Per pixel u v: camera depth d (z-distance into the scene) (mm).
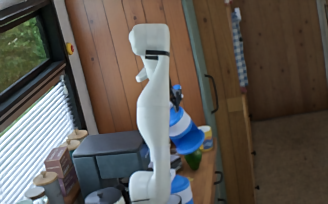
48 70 2079
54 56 2232
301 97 4154
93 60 2363
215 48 2484
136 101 2339
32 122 1892
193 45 2155
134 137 1673
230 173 2648
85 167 1683
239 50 3360
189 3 2258
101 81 2379
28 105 1847
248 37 4208
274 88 4240
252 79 4303
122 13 2238
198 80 2193
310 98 4120
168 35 1348
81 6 2304
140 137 1657
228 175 2656
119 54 2303
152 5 2172
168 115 1329
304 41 4002
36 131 1905
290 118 4193
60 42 2207
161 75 1331
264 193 3167
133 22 2230
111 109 2402
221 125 2591
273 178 3313
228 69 2488
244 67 3414
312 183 3046
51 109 2068
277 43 4112
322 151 3405
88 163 1673
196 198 1739
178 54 2192
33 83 1912
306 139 3693
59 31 2202
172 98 1783
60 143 2069
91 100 2430
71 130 2252
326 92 4039
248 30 4190
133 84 2320
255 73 4275
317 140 3604
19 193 1689
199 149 1922
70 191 1809
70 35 2330
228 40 2444
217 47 2478
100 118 2440
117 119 2406
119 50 2297
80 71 2374
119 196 1488
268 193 3148
